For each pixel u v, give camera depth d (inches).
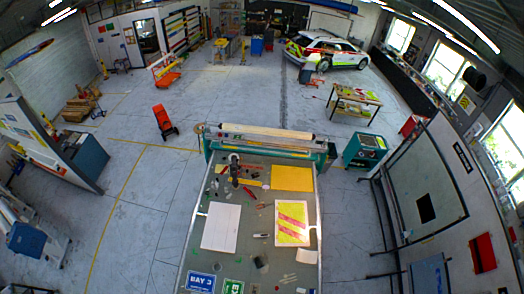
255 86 223.67
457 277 43.10
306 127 178.78
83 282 64.24
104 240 88.70
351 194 131.32
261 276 64.24
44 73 126.64
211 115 180.56
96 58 225.04
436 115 81.52
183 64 262.32
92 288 64.21
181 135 159.44
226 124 92.67
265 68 262.32
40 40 101.57
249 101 200.70
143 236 97.30
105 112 175.58
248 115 184.17
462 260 44.66
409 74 239.98
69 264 67.97
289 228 78.76
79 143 101.52
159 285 79.09
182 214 111.83
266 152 98.76
